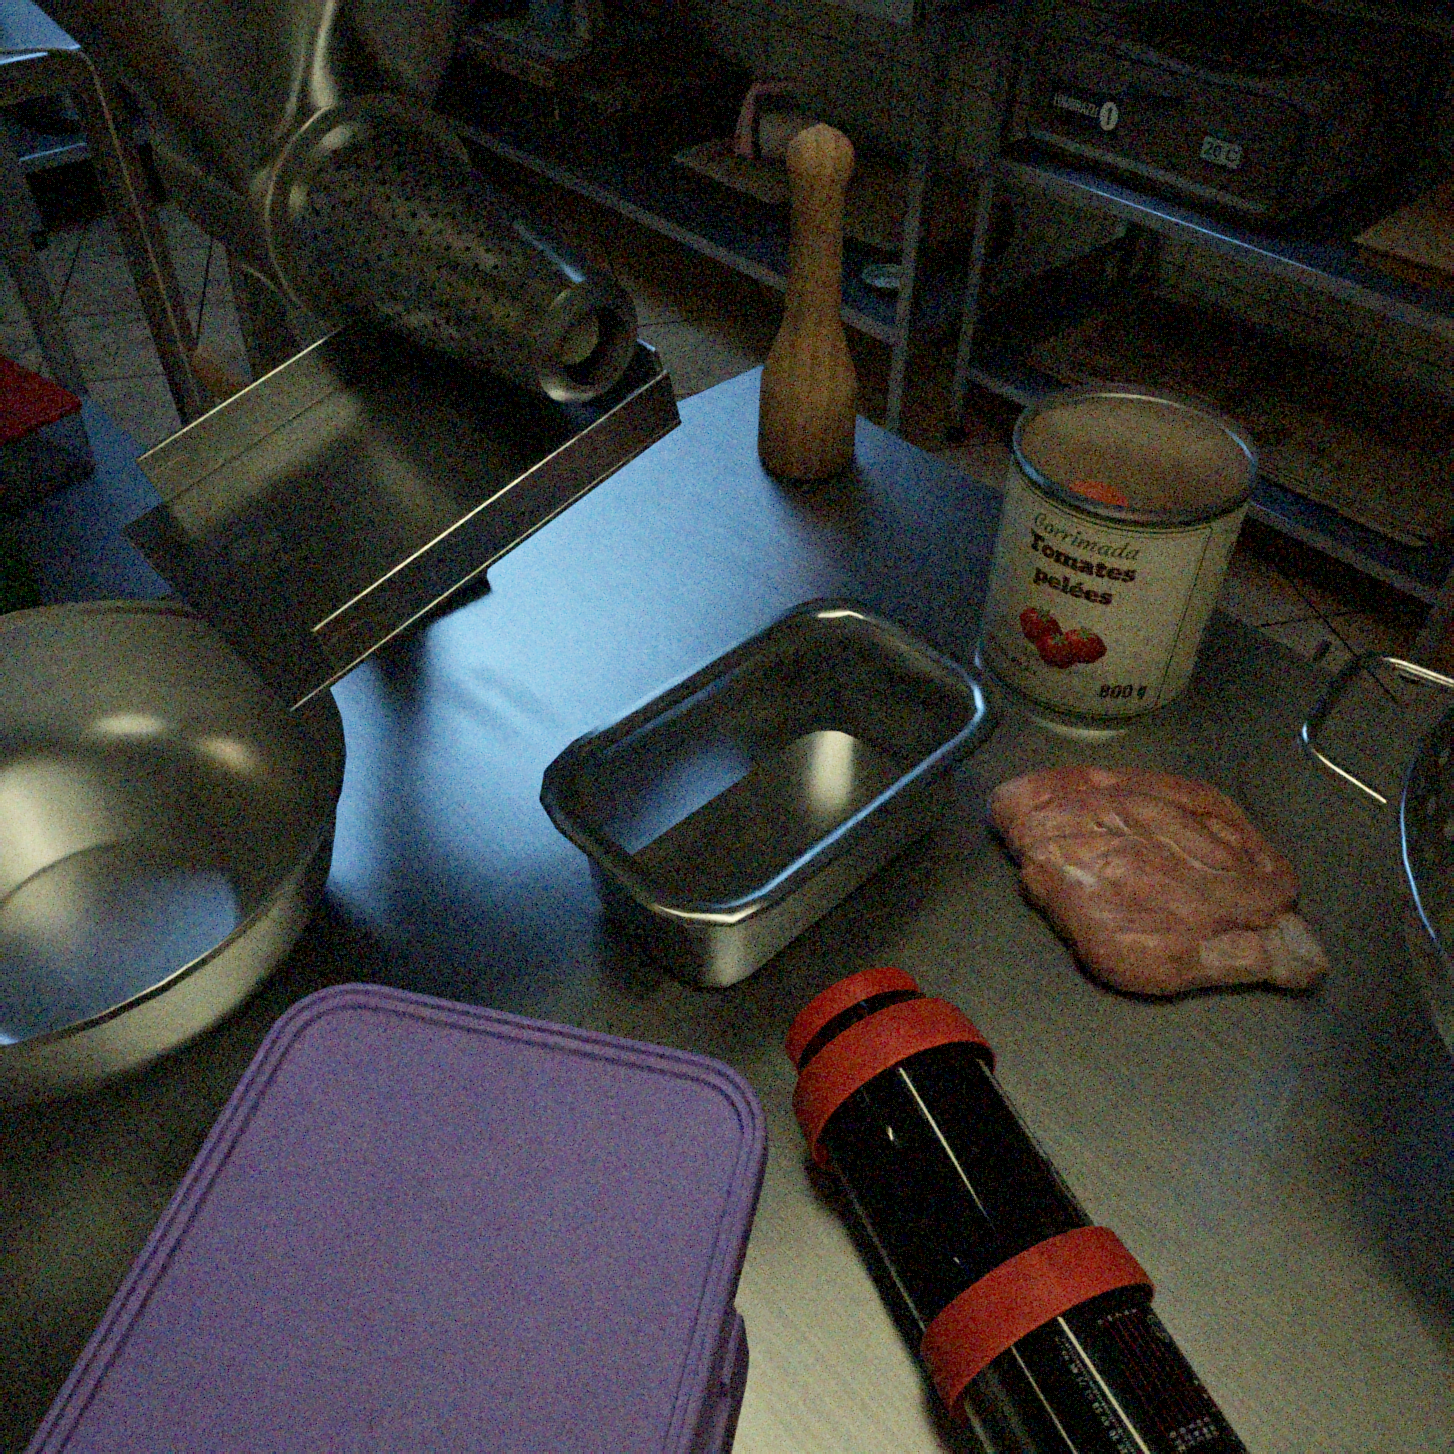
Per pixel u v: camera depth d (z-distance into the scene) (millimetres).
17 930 495
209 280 2921
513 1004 475
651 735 499
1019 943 496
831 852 444
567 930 500
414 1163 234
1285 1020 472
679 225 2570
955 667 514
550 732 579
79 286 2896
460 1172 232
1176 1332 392
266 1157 234
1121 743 576
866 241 2419
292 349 562
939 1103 378
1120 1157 433
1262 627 2049
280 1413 203
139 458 468
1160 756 570
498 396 487
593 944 495
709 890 511
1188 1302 398
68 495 1955
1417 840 427
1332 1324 394
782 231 2552
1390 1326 394
